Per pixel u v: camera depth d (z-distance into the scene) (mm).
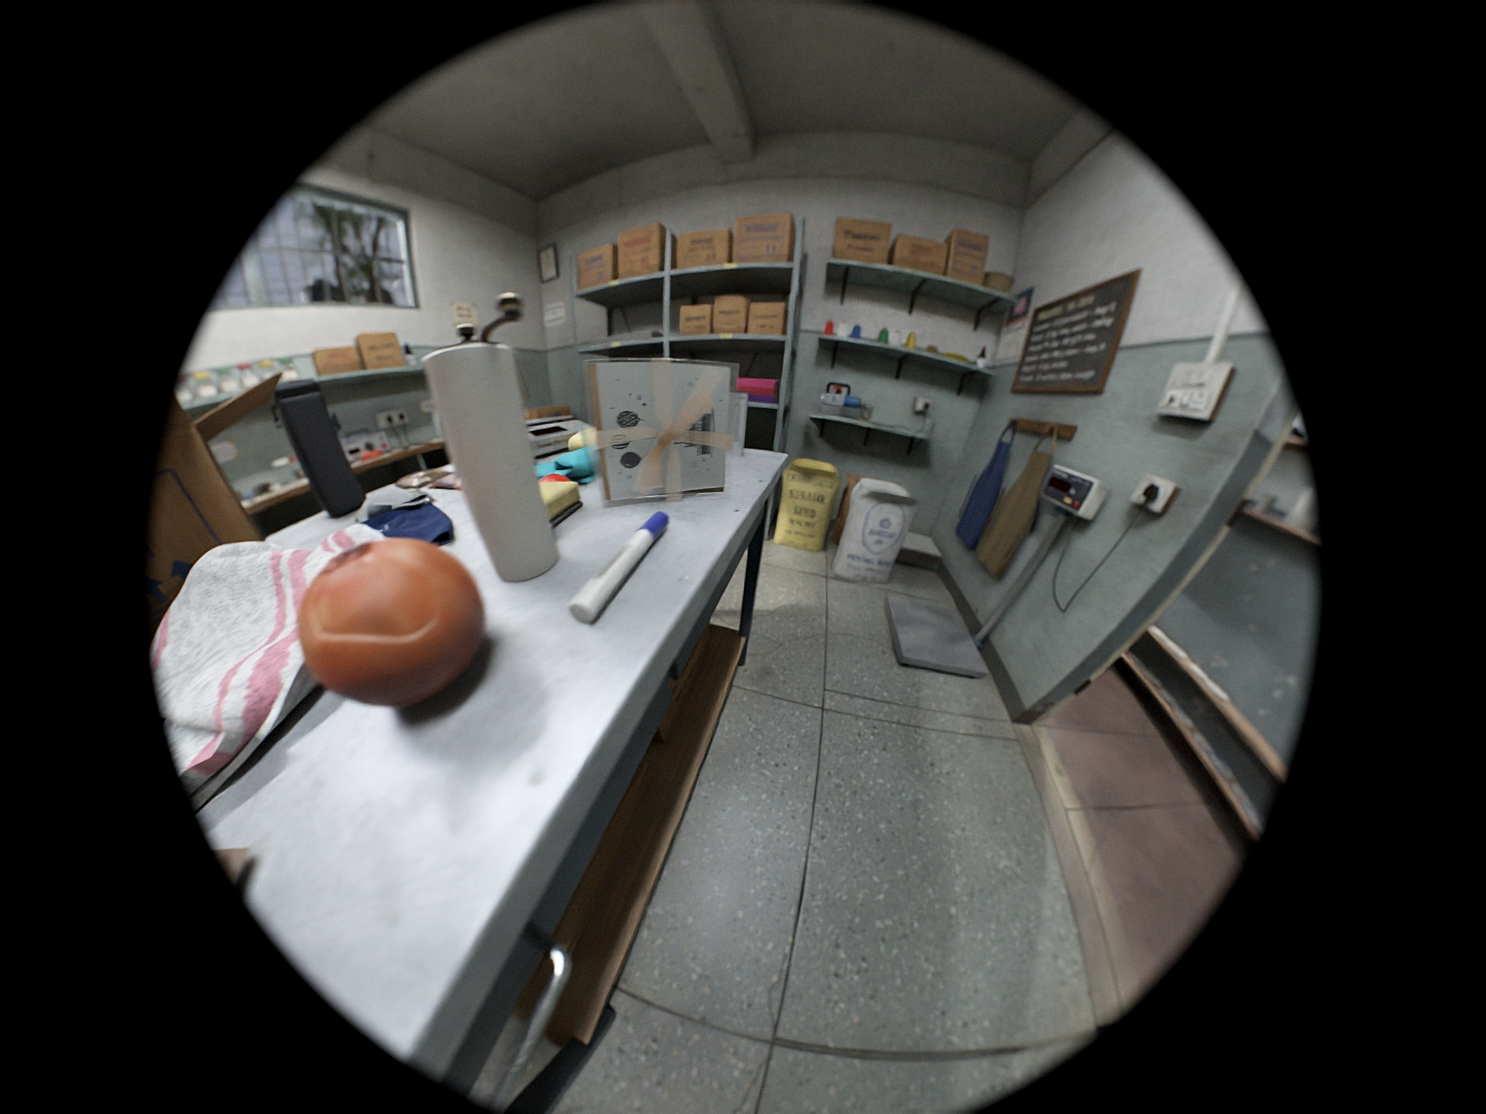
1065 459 755
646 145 853
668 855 541
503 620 143
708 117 613
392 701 68
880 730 863
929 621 1260
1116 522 534
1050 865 404
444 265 934
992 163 548
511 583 173
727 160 919
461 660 94
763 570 1690
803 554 1893
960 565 1522
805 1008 266
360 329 705
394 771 64
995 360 1193
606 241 1371
